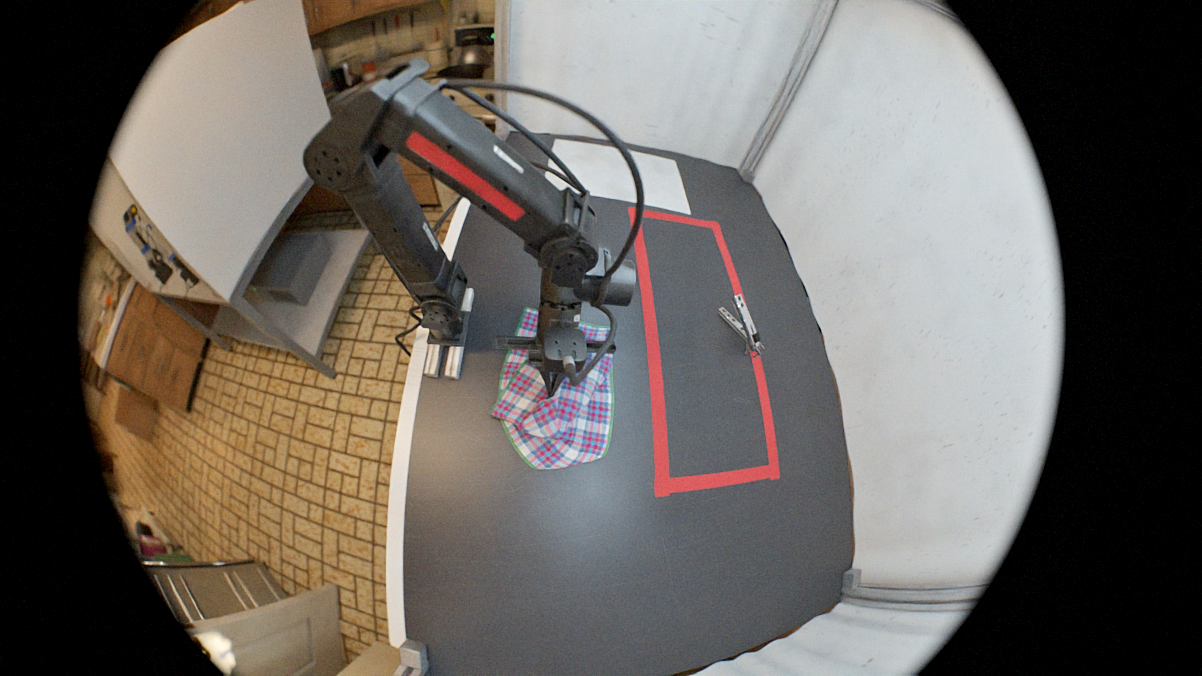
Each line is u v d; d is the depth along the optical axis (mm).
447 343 505
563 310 381
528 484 435
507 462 448
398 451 431
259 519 820
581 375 280
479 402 489
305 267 1172
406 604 302
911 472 304
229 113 369
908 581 182
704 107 794
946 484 205
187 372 905
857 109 419
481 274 612
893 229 402
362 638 671
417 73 169
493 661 271
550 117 876
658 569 380
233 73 299
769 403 541
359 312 1495
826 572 354
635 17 557
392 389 1326
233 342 1244
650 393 530
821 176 618
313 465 1063
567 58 685
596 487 444
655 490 447
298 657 321
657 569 380
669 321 608
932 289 309
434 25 1147
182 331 872
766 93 695
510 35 604
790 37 489
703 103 781
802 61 520
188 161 286
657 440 490
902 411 364
